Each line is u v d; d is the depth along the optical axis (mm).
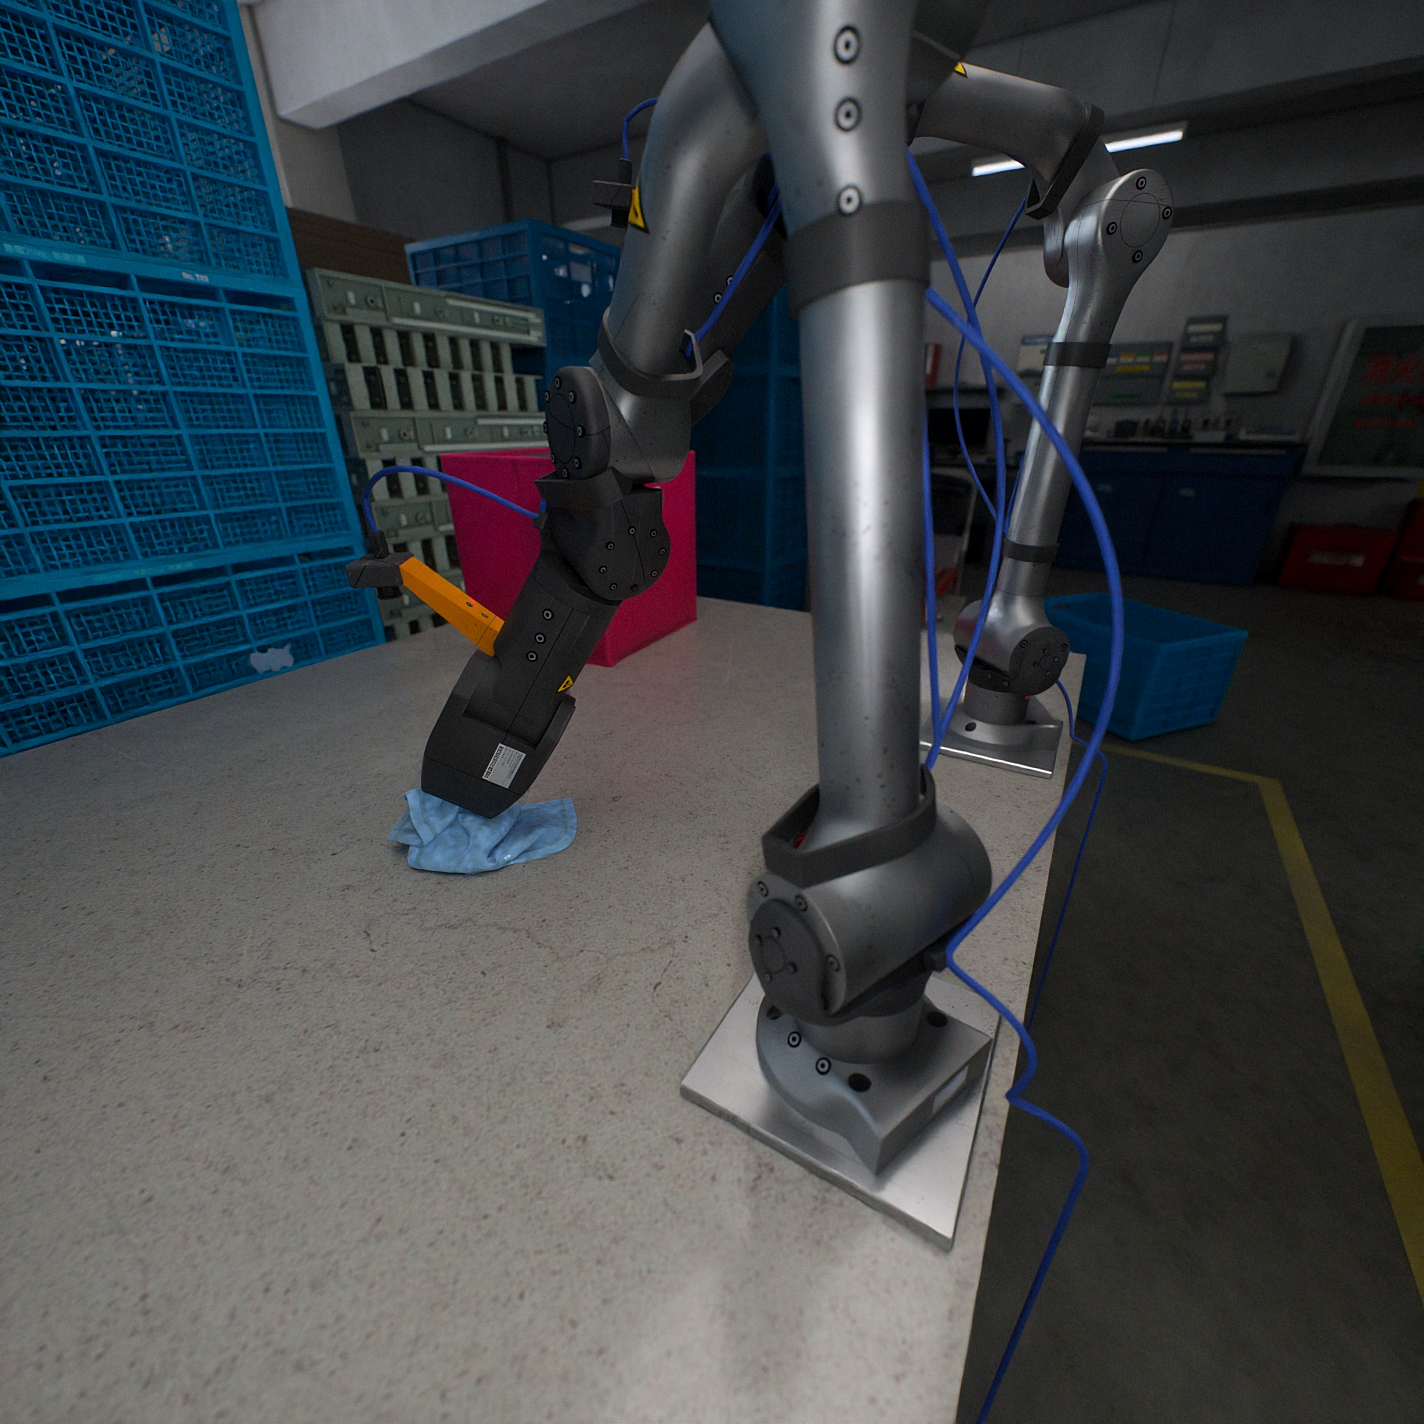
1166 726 2299
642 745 692
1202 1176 965
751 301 498
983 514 5487
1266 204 6932
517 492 862
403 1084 339
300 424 1075
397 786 614
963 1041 322
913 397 224
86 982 400
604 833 545
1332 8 3367
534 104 4901
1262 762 2133
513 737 467
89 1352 241
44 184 722
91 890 478
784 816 286
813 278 213
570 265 2013
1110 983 1296
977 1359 777
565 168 5904
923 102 437
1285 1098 1076
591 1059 352
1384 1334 798
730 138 258
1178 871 1618
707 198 278
